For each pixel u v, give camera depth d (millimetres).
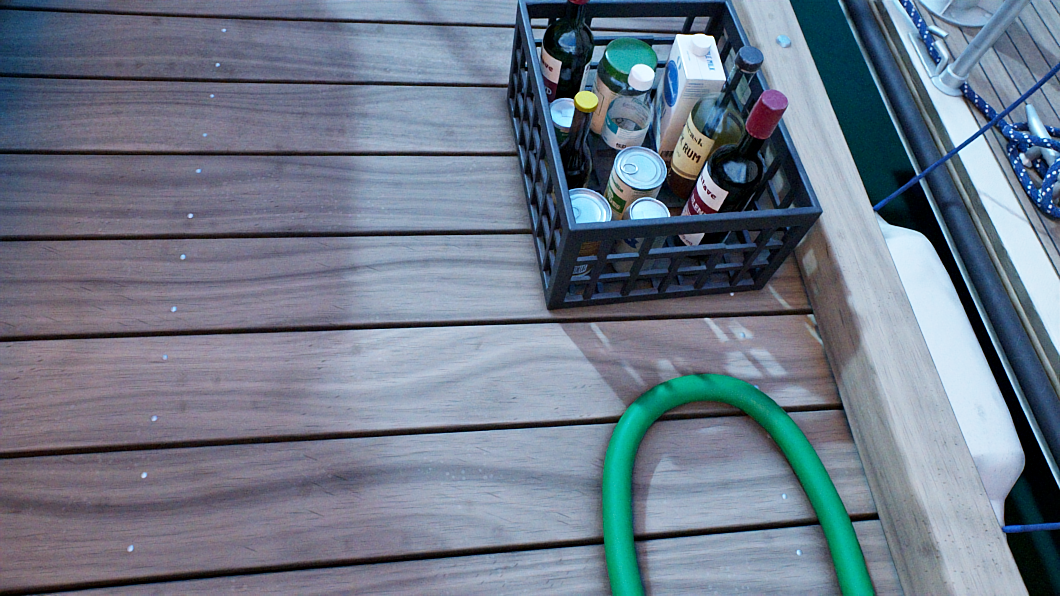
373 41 1203
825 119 1065
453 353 935
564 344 964
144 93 1082
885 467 838
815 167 1013
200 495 805
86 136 1028
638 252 901
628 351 971
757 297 1045
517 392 920
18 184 975
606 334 980
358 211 1027
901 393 845
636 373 956
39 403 832
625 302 1006
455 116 1142
